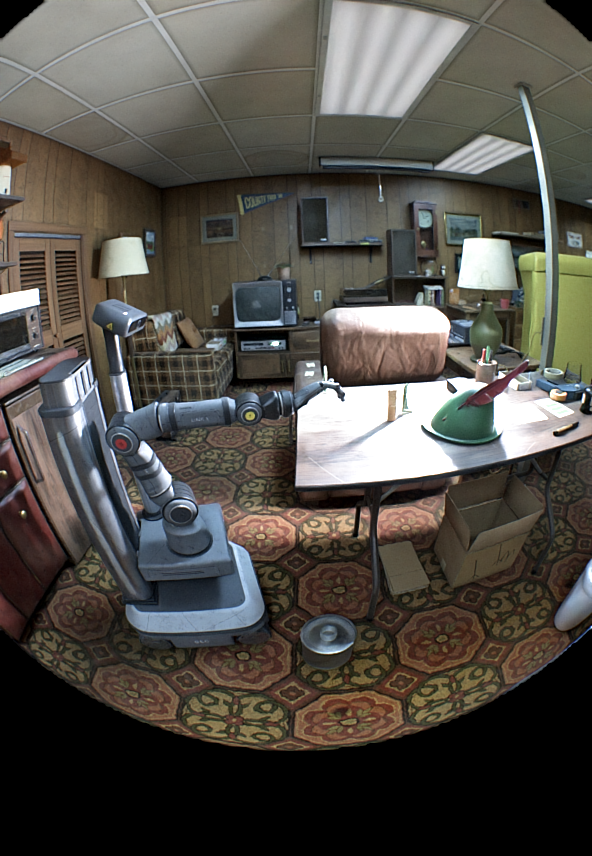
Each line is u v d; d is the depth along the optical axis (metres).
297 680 0.607
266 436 2.402
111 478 0.755
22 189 1.298
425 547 1.213
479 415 0.788
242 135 2.171
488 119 1.607
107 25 0.628
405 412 1.000
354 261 3.547
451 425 0.823
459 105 1.508
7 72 0.543
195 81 1.292
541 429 0.769
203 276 3.612
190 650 0.711
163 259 3.579
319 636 0.697
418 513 1.457
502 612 0.714
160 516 0.946
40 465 0.959
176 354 2.538
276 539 1.368
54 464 1.050
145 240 3.052
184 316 3.459
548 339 1.296
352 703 0.472
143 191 2.964
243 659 0.701
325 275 3.585
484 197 3.336
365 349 1.297
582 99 0.859
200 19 0.779
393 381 1.360
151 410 0.705
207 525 0.932
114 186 2.392
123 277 2.252
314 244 3.294
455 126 1.842
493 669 0.429
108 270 2.071
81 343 2.073
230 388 3.418
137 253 2.176
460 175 3.126
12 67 0.535
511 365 1.413
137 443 0.699
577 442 0.662
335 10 0.772
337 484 0.684
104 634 0.671
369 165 2.794
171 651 0.687
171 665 0.616
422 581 0.995
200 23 0.807
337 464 0.762
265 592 1.045
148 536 0.849
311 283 3.606
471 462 0.694
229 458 2.105
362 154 2.708
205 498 1.676
